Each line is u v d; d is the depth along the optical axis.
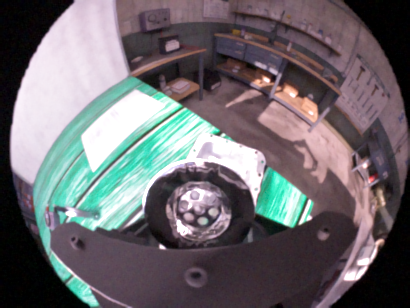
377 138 0.603
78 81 0.385
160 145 0.400
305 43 1.070
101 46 0.366
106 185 0.308
